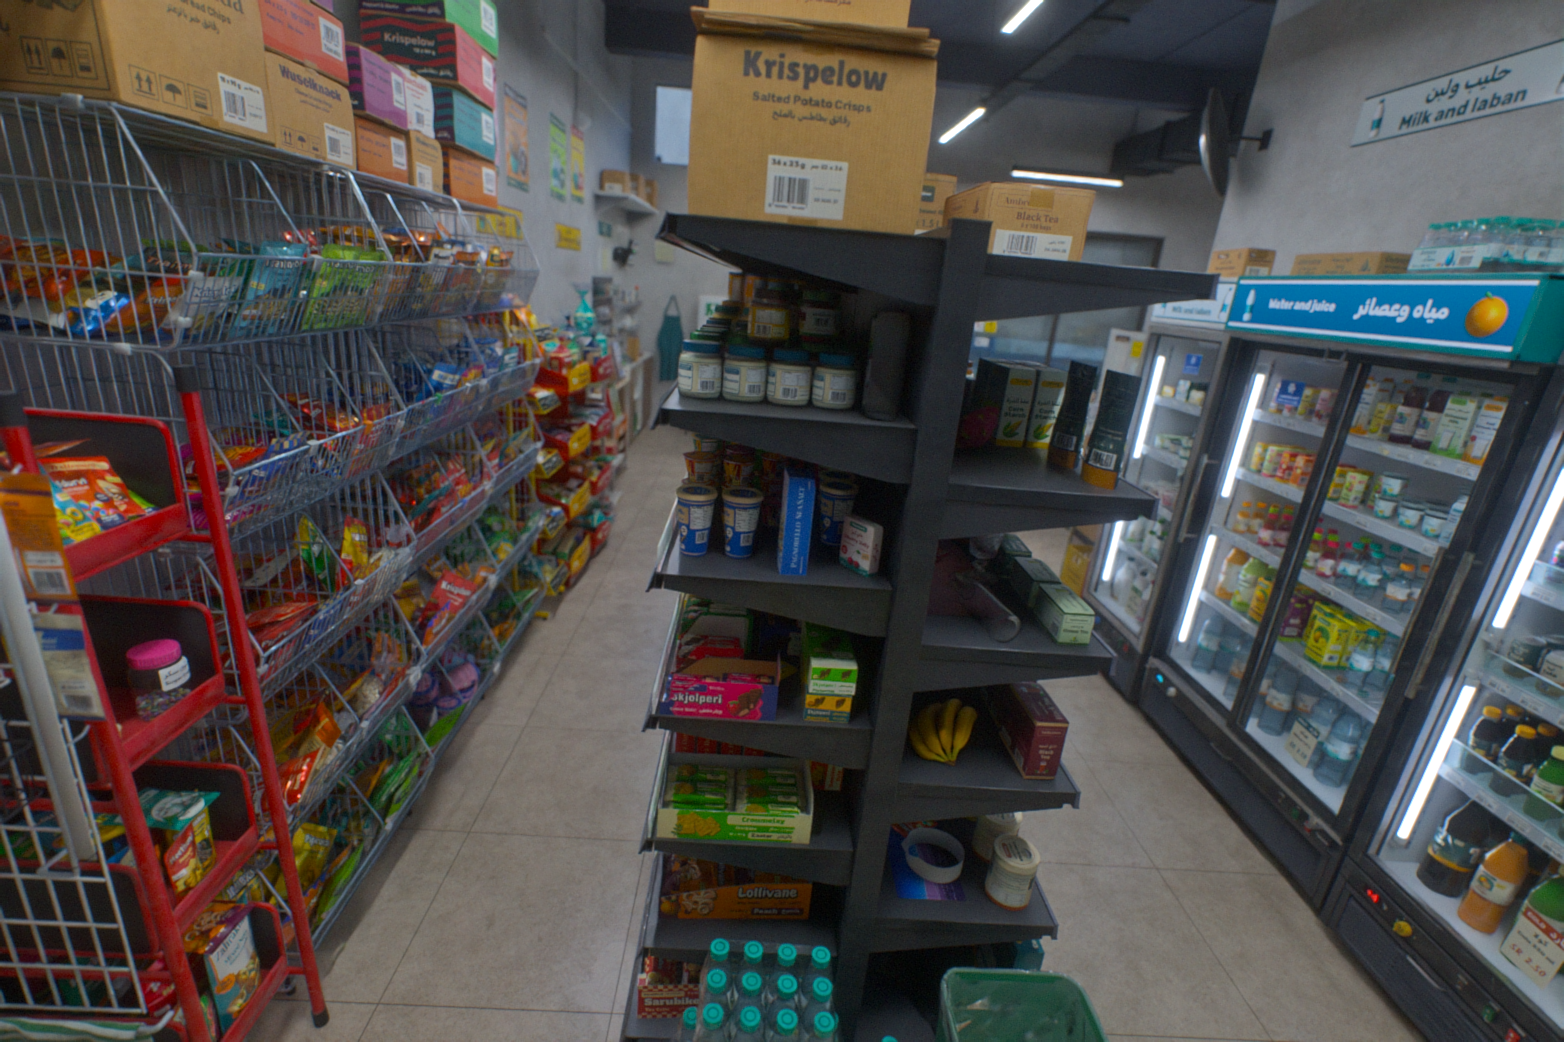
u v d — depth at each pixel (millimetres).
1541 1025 1659
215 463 1475
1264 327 2652
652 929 1570
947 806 1427
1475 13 2661
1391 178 2967
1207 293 1116
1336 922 2228
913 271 1100
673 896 1582
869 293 1819
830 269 1097
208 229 2023
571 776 2695
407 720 2584
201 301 1295
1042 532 6098
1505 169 2510
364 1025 1771
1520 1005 1705
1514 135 2488
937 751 1464
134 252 1791
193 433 1280
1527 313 1745
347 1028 1760
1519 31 2497
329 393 2294
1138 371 3610
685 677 1400
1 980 1465
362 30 2516
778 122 1083
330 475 1930
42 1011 1427
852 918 1492
